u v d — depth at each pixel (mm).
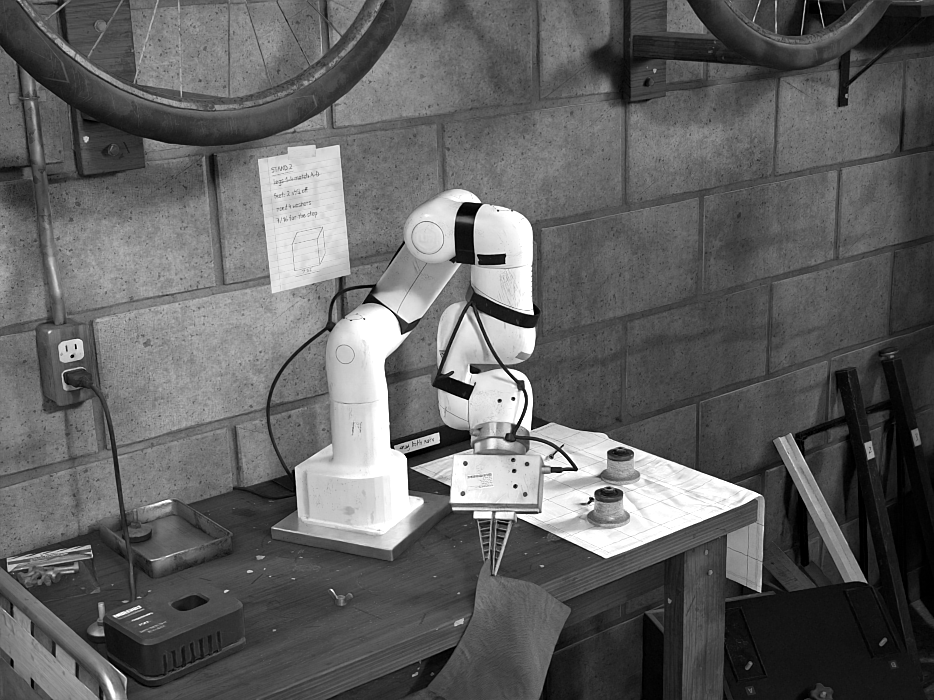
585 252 2458
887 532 2988
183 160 1941
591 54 2367
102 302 1911
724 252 2688
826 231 2871
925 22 2928
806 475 2900
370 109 2115
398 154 2164
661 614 2758
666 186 2549
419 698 2438
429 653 1672
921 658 3137
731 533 2088
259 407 2104
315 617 1703
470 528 1941
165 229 1946
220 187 1984
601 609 1952
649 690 2776
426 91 2172
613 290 2521
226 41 1943
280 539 1919
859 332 3019
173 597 1634
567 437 2270
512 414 1809
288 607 1731
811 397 2960
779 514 2978
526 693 1766
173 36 1892
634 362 2596
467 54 2206
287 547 1900
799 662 2534
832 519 2869
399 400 2269
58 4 1790
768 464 2918
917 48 2930
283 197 2049
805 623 2583
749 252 2734
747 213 2705
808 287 2874
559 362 2475
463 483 1799
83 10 1786
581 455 2191
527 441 1816
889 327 3091
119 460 1977
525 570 1810
